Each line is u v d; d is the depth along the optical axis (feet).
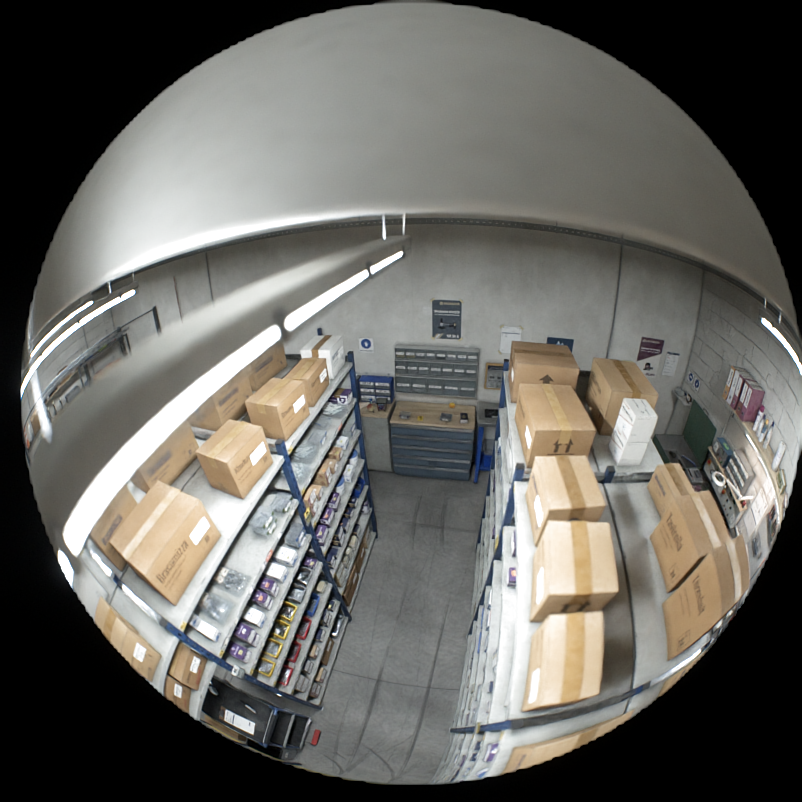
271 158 0.579
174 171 0.594
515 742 1.259
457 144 0.524
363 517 9.631
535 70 0.380
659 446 9.772
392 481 13.245
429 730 4.752
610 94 0.355
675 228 0.492
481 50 0.372
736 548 1.537
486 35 0.331
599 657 1.594
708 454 8.135
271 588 4.398
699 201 0.425
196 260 11.601
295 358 7.958
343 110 0.507
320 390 6.253
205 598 3.223
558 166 0.506
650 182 0.458
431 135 0.522
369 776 2.544
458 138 0.517
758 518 4.033
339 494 7.532
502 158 0.523
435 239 10.040
